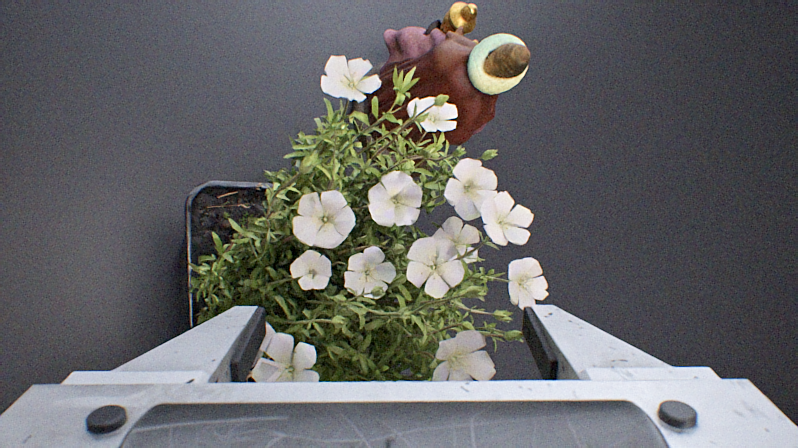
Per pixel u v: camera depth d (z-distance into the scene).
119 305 0.304
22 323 0.282
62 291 0.292
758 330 0.578
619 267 0.493
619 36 0.537
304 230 0.176
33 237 0.289
